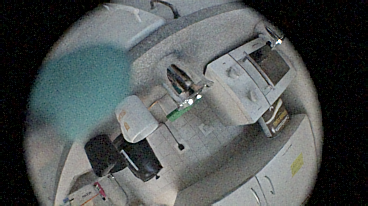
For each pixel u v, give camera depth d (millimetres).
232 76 278
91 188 833
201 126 720
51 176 363
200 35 164
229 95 324
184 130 753
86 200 692
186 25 127
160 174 810
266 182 360
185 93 181
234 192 397
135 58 149
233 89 289
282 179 337
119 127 341
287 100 402
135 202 888
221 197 424
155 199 852
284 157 333
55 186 283
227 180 512
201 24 131
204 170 756
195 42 182
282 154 335
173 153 779
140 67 173
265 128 449
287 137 341
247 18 129
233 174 518
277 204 341
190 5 150
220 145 712
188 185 786
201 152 741
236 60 278
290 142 320
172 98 213
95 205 1051
